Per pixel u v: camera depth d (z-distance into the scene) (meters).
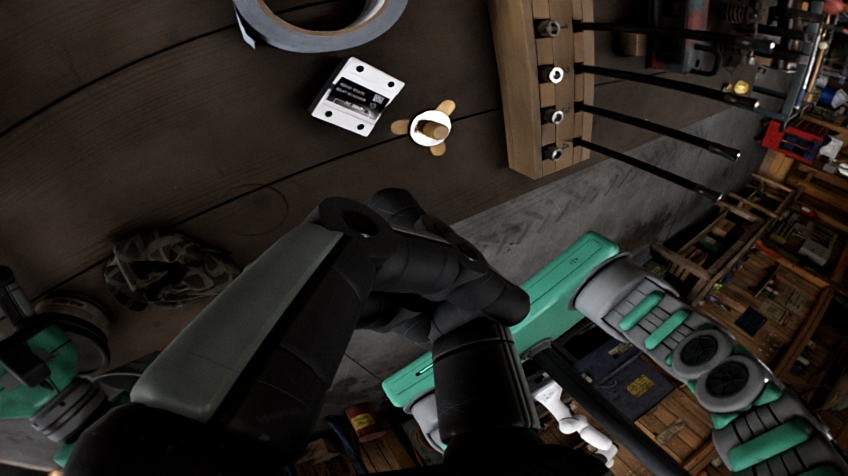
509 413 0.058
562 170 0.432
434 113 0.285
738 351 0.300
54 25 0.100
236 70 0.188
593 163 0.457
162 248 0.204
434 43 0.242
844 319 2.348
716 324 0.381
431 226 0.109
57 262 0.186
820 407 1.657
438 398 0.069
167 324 0.283
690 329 0.407
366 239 0.056
